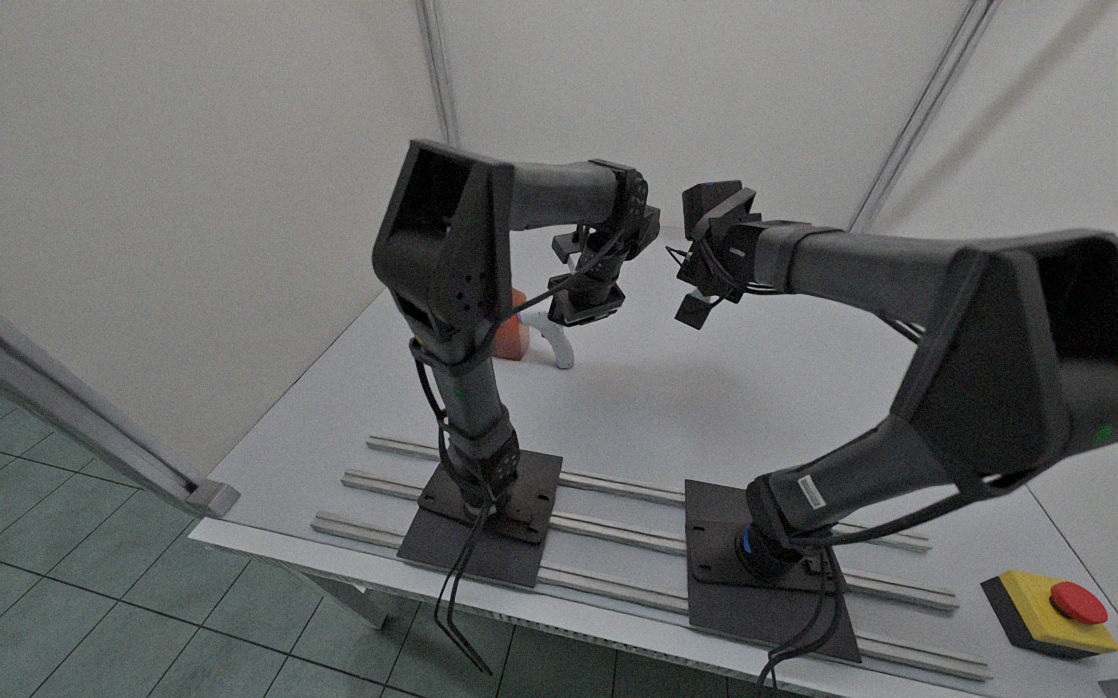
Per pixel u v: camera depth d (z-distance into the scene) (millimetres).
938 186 876
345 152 805
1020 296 188
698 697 1024
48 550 1281
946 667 430
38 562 1254
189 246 546
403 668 1064
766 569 464
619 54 985
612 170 404
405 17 933
